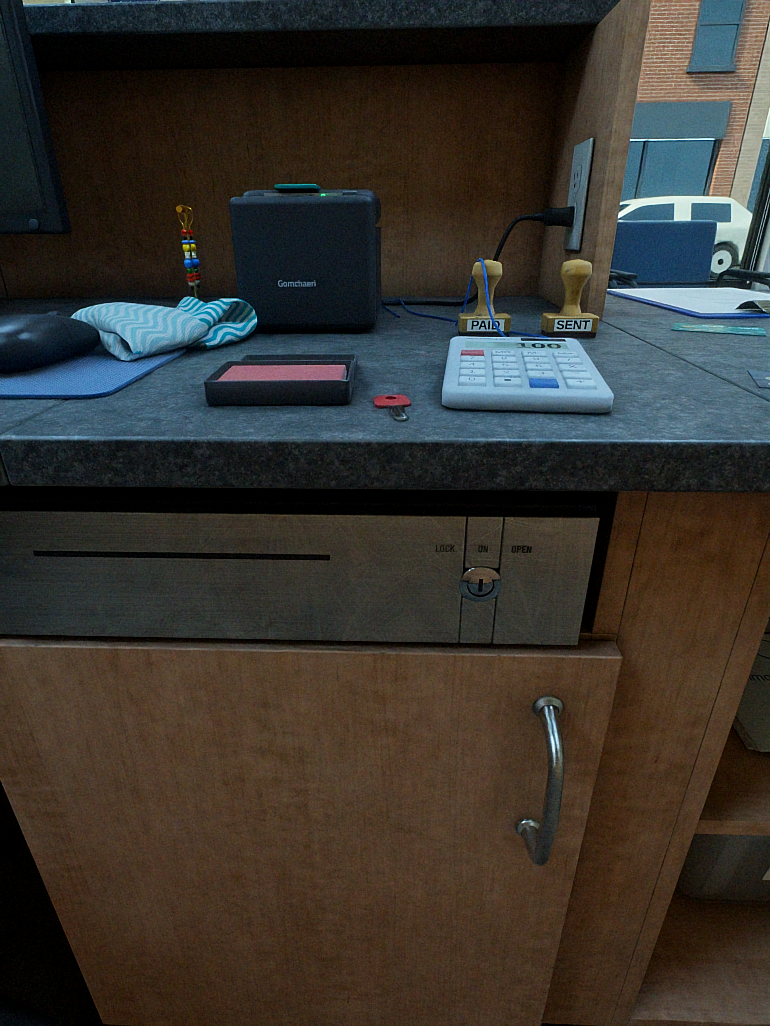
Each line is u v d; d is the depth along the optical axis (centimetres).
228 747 43.4
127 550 36.6
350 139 83.3
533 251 88.8
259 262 57.0
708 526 36.2
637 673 41.4
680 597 38.5
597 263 64.6
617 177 60.9
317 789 45.1
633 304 80.7
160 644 39.9
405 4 64.0
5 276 93.4
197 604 38.2
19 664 40.7
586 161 65.4
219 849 48.8
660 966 66.0
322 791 45.1
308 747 43.1
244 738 43.0
